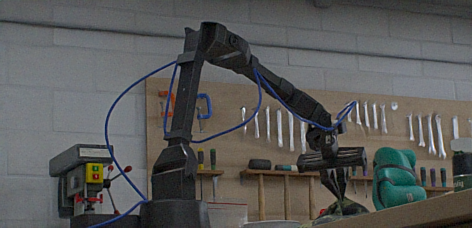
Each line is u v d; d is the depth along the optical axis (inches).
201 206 81.93
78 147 181.01
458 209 70.29
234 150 212.13
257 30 221.39
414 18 238.24
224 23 218.55
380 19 234.47
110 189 201.87
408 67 235.05
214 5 218.44
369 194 222.82
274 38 222.68
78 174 183.59
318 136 95.70
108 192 186.64
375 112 225.80
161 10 213.38
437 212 72.28
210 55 89.56
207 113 211.29
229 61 89.78
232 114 213.48
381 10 235.04
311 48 224.96
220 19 218.42
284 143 216.99
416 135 230.45
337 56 228.11
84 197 181.18
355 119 224.96
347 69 228.53
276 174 212.51
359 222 80.75
